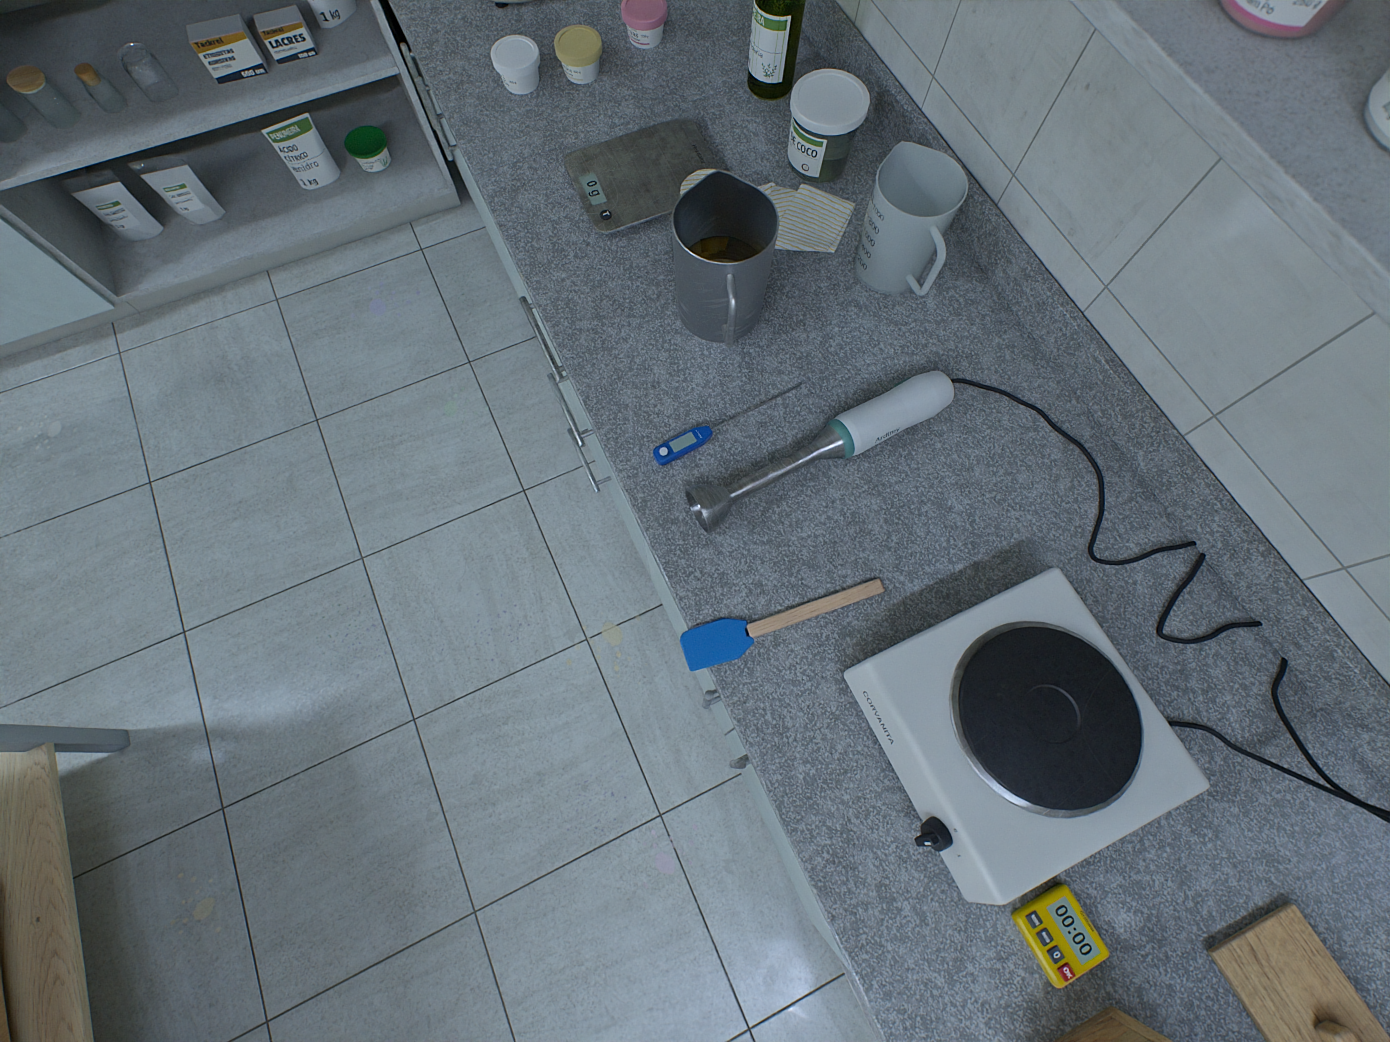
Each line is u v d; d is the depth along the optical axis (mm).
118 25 1726
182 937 1468
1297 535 746
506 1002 1428
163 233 1961
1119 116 736
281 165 2050
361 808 1553
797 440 897
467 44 1147
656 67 1131
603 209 1006
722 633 801
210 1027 1414
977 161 945
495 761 1588
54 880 1309
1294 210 431
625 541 1774
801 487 874
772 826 1286
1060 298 891
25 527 1783
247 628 1693
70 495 1813
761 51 1036
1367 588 703
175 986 1438
